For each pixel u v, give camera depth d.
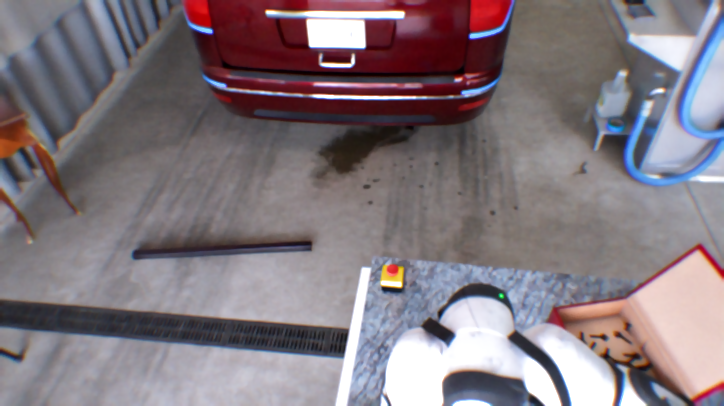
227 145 3.626
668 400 0.794
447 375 0.745
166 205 3.210
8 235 3.080
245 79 3.023
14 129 2.683
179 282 2.773
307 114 3.154
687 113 2.808
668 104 2.859
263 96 3.076
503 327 0.776
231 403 2.277
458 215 3.044
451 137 3.585
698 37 2.583
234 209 3.160
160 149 3.625
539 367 0.737
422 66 2.842
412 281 1.716
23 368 2.443
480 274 1.725
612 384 0.773
